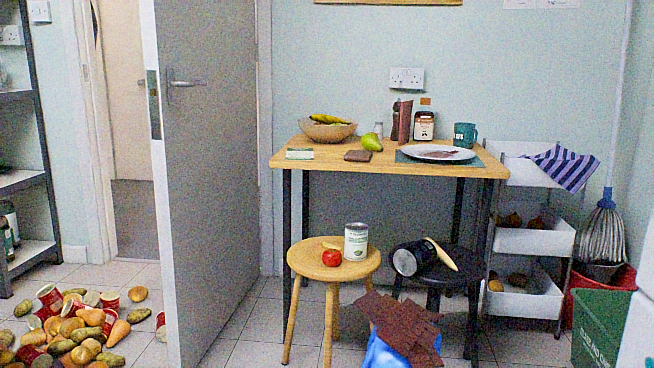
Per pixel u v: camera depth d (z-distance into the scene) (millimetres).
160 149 1316
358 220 2199
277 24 1995
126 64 3696
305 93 2063
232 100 1798
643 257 835
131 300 2069
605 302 1678
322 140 1844
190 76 1438
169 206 1363
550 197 2001
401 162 1554
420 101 1919
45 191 2337
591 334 1532
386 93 2025
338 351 1747
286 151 1703
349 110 2062
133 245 2649
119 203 3364
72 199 2333
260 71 2043
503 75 1953
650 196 1852
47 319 1800
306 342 1797
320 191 2180
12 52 2157
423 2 1896
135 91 3748
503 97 1977
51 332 1730
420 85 1967
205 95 1554
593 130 1974
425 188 2122
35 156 2290
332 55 2006
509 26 1899
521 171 1663
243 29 1863
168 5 1280
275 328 1883
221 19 1641
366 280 1536
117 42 3655
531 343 1823
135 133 3847
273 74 2055
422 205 2145
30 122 2244
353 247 1466
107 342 1727
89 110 2213
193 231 1535
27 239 2401
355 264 1455
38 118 2187
